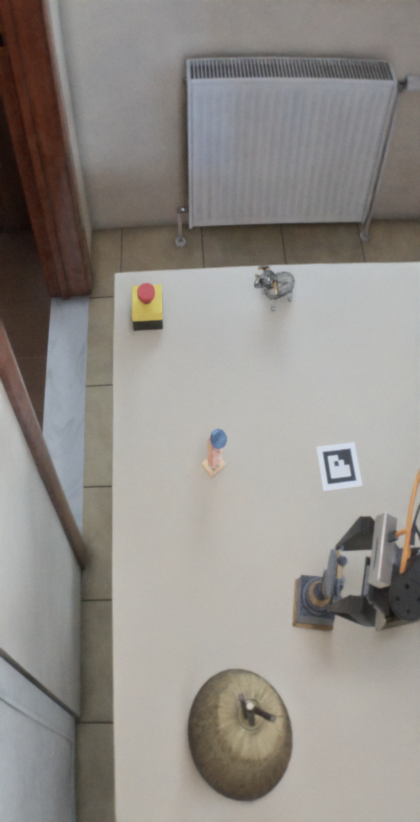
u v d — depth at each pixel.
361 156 2.269
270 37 2.028
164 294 1.542
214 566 1.276
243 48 2.059
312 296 1.537
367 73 2.027
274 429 1.396
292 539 1.296
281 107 2.095
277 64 2.038
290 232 2.672
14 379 1.282
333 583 1.052
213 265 2.602
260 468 1.360
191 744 1.079
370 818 1.068
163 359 1.469
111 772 1.839
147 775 1.112
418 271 1.569
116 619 1.233
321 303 1.529
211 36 2.020
